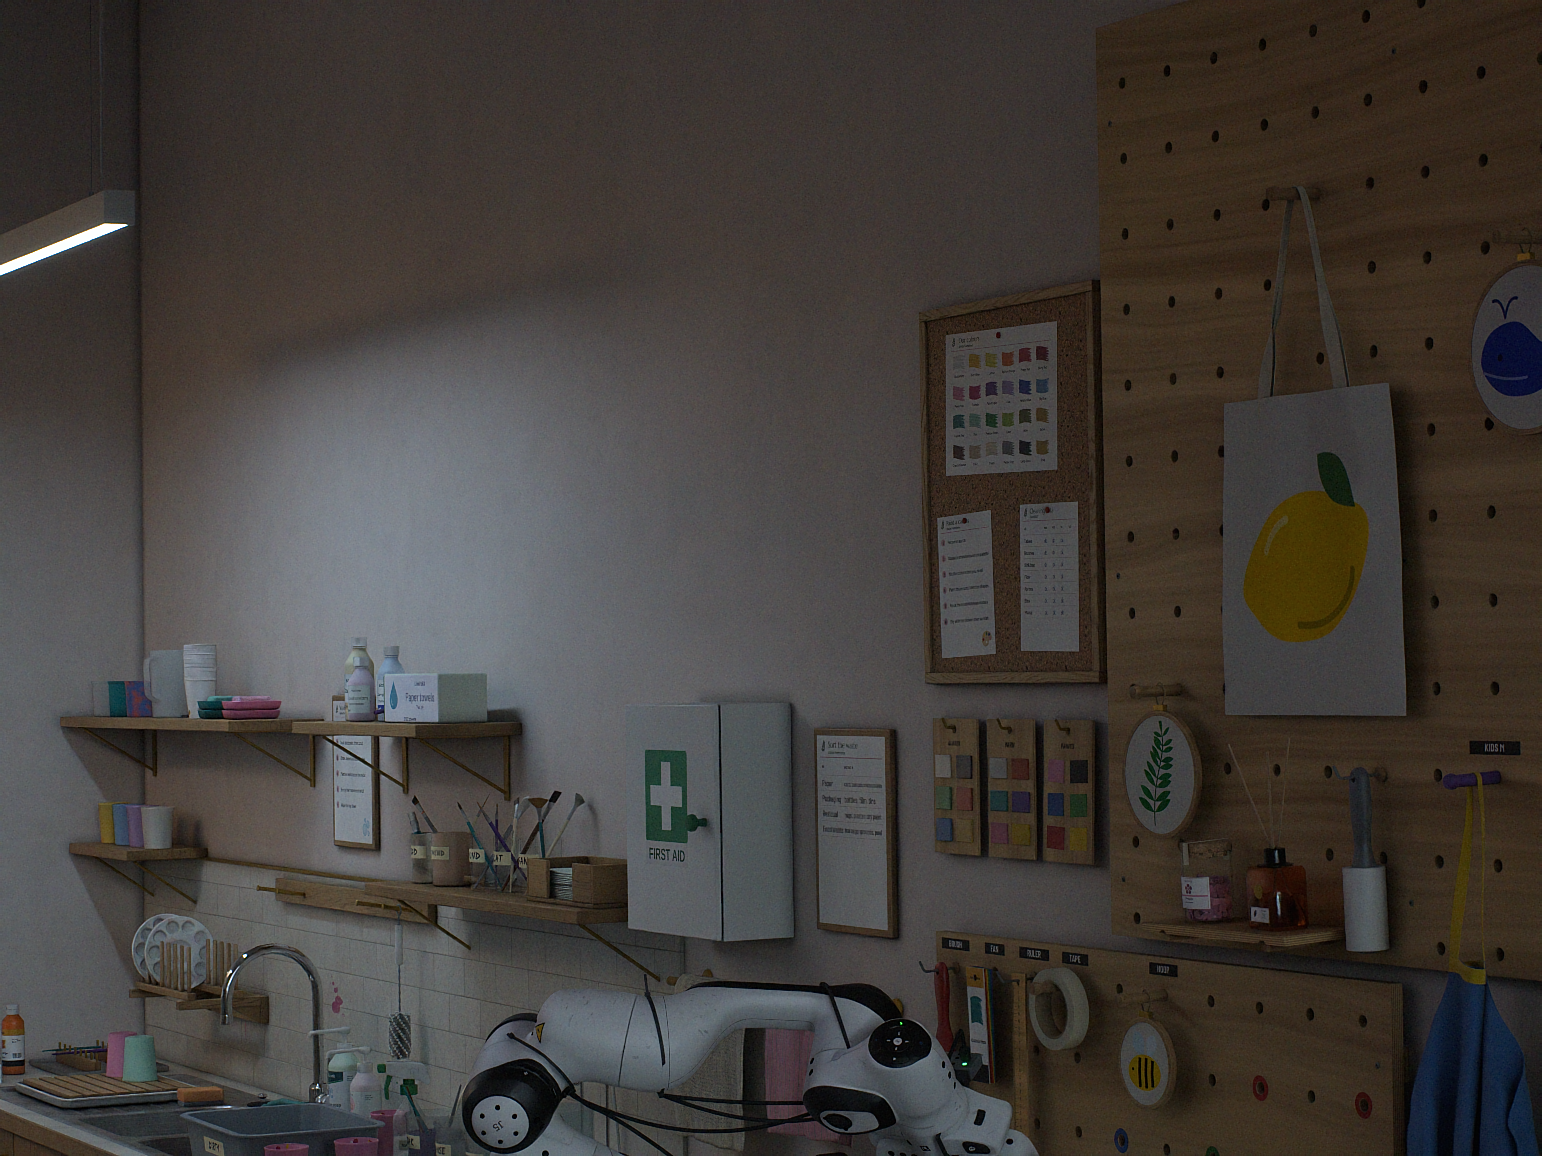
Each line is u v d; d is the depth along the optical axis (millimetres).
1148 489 4487
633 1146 5899
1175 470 4433
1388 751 4049
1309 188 4183
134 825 7937
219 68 7810
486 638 6473
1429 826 3983
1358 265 4099
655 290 5844
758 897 5380
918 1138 3886
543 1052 3889
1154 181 4474
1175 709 4433
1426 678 3988
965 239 4959
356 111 7062
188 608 7997
